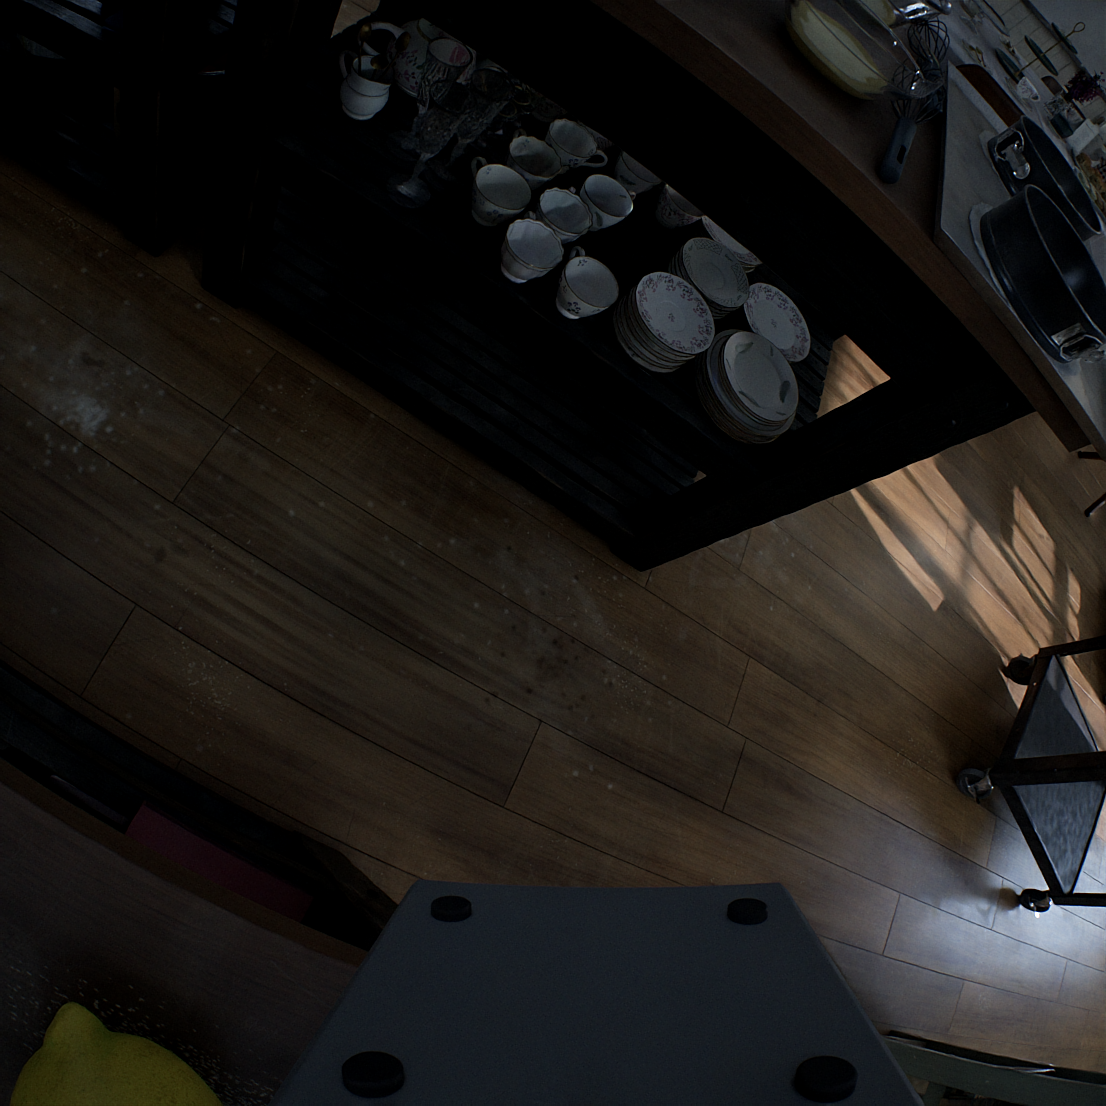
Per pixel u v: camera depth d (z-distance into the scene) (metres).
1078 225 0.759
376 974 0.075
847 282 0.737
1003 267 0.637
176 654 1.041
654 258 1.116
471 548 1.334
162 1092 0.142
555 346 1.014
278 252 1.205
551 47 0.630
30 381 1.026
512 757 1.254
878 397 0.907
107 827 0.224
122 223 1.138
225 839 0.613
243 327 1.240
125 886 0.196
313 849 0.885
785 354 1.160
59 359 1.060
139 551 1.055
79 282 1.106
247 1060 0.194
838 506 1.860
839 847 1.545
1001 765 1.671
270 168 0.900
